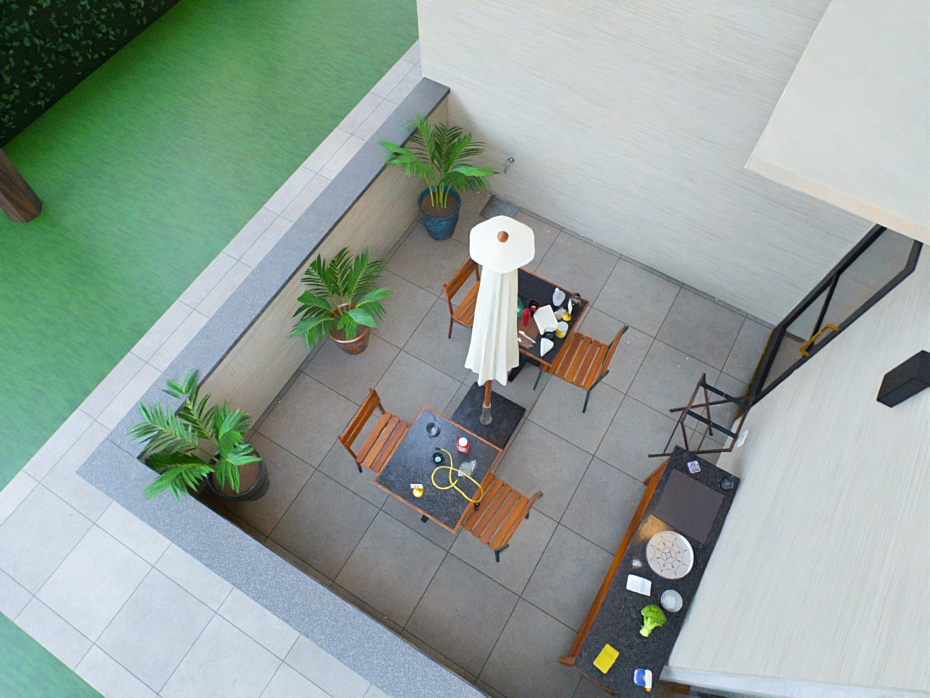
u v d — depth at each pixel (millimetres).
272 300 4234
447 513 3869
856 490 2370
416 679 3203
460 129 5431
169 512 3579
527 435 4871
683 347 5204
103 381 5113
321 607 3355
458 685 3190
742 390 5033
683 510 3793
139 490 3635
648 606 3476
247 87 6646
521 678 4131
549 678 4130
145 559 4496
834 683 1886
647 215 5055
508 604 4332
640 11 3706
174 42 6965
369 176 4670
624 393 5024
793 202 4208
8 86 6060
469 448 4028
